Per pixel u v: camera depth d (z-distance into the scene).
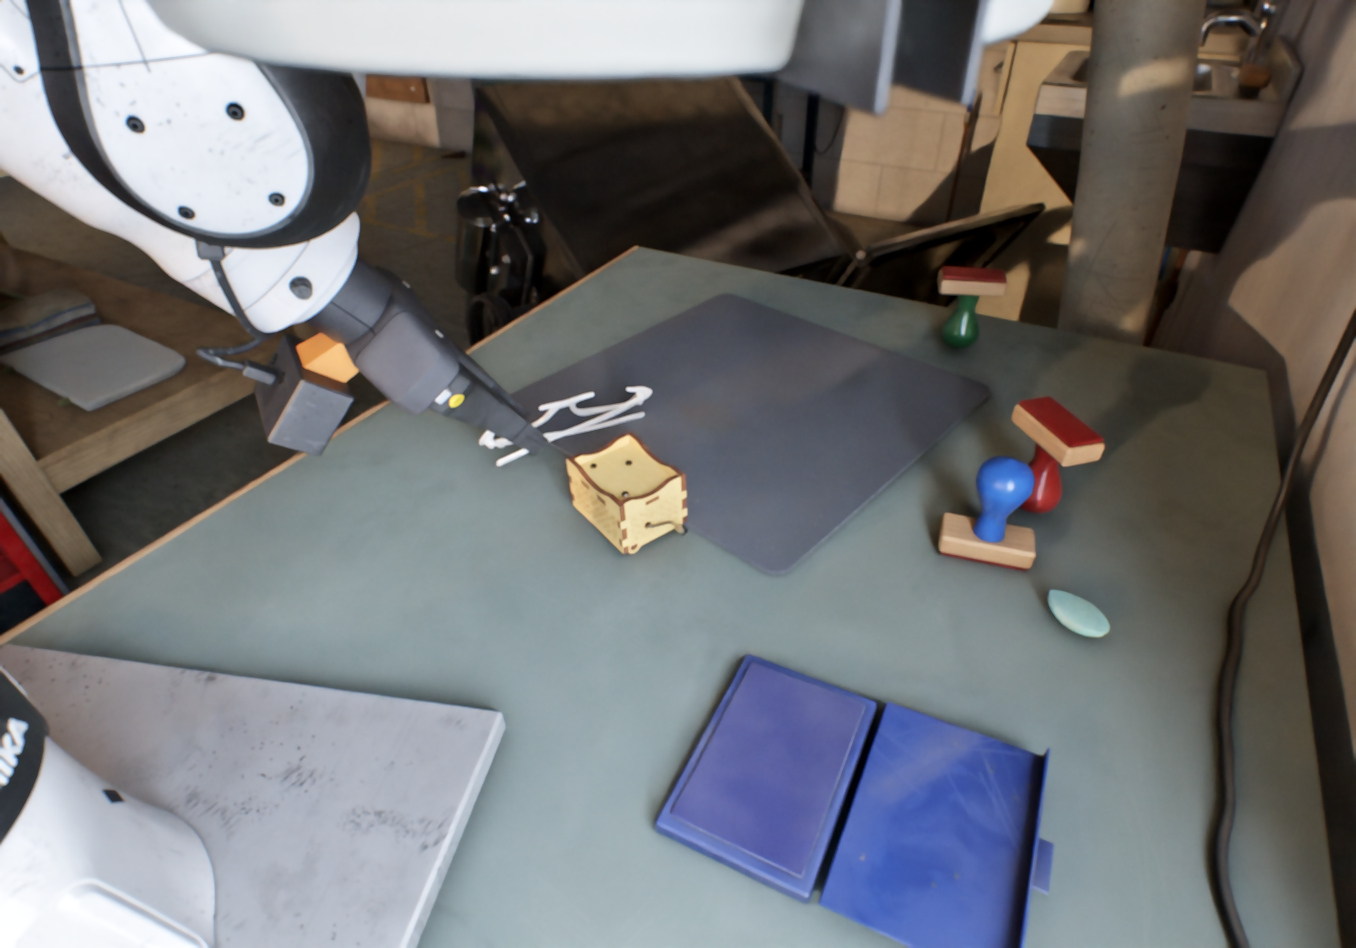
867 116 3.121
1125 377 0.678
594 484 0.492
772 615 0.455
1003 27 0.131
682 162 1.346
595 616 0.455
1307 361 0.687
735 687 0.402
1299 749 0.382
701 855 0.341
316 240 0.393
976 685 0.414
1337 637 0.467
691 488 0.547
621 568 0.487
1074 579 0.477
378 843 0.329
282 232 0.288
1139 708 0.401
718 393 0.652
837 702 0.392
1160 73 0.668
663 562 0.491
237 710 0.383
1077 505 0.536
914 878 0.321
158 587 0.476
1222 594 0.467
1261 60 1.270
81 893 0.234
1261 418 0.624
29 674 0.402
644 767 0.375
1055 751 0.381
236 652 0.434
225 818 0.338
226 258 0.372
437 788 0.349
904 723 0.382
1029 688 0.412
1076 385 0.667
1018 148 1.825
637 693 0.410
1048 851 0.327
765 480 0.554
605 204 1.255
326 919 0.305
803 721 0.383
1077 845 0.343
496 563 0.491
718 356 0.705
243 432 2.008
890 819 0.342
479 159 1.375
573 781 0.370
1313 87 1.021
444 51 0.107
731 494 0.541
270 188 0.270
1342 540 0.503
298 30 0.111
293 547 0.504
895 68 0.111
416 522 0.524
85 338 1.822
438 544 0.506
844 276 1.453
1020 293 2.008
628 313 0.788
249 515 0.531
